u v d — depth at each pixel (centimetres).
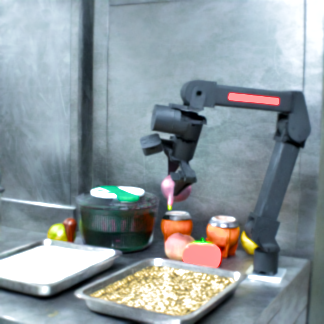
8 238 181.0
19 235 185.3
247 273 136.5
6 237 182.2
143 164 177.2
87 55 182.3
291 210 157.1
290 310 135.8
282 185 132.5
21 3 186.2
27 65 187.6
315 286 161.3
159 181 175.3
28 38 186.3
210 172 167.2
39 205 188.6
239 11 157.6
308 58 150.1
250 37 157.0
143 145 130.0
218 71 162.6
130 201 153.9
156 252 158.1
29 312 111.5
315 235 154.5
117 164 181.6
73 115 180.8
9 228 194.6
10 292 122.6
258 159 159.9
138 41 173.4
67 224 154.1
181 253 145.6
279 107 130.0
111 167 182.8
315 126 151.3
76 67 178.3
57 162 186.0
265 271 134.6
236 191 164.0
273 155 134.7
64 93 181.8
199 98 125.8
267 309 116.4
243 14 157.2
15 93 191.3
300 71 151.6
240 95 128.3
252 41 156.9
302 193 155.0
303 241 156.3
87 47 181.9
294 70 152.4
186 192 138.5
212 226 152.1
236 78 160.3
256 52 156.7
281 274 135.7
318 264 162.2
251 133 160.1
